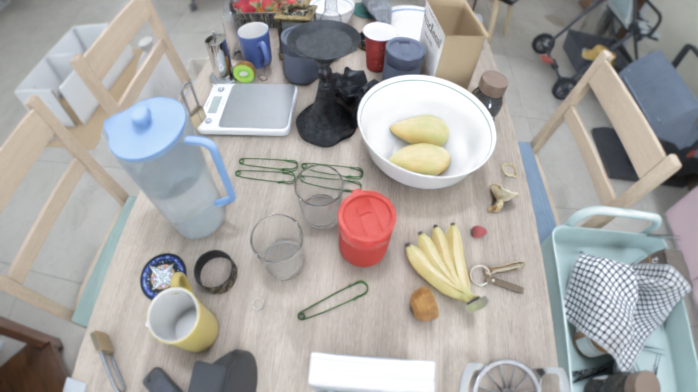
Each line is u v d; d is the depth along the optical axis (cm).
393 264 59.5
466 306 50.2
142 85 99.4
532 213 66.4
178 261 57.3
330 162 71.1
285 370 48.9
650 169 67.3
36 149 65.5
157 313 45.3
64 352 107.3
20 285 61.6
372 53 82.5
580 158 174.6
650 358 57.5
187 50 212.4
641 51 210.2
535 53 228.9
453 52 69.8
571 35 204.6
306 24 61.7
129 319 51.0
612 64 198.4
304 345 51.3
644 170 68.9
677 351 55.8
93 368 45.8
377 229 50.8
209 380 42.6
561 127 187.1
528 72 214.7
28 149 63.4
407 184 62.2
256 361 49.4
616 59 198.9
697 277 123.7
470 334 53.0
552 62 204.4
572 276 63.4
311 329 52.7
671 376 55.0
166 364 47.7
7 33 238.1
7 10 266.6
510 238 63.1
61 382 92.3
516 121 187.0
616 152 169.2
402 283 57.7
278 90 78.8
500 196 64.5
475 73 90.4
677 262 52.8
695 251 127.0
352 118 75.3
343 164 70.9
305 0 104.1
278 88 79.2
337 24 62.3
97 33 189.3
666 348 58.5
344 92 76.6
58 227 136.9
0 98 186.9
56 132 70.8
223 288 53.9
